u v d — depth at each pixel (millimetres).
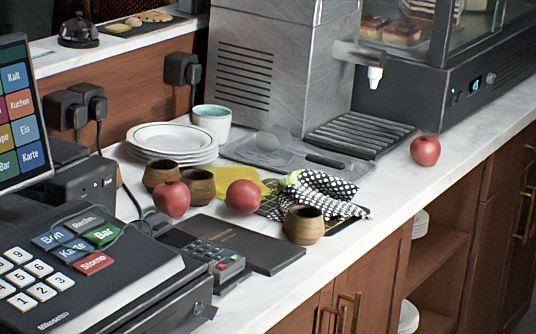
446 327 2861
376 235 2087
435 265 2629
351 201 2187
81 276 1503
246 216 2074
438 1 2479
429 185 2304
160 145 2291
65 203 1671
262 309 1742
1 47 1606
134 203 2078
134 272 1545
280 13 2388
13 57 1626
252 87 2475
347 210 2087
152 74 2427
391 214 2143
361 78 2627
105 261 1542
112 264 1548
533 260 3461
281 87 2438
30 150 1655
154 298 1529
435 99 2548
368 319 2253
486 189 2773
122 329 1466
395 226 2168
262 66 2446
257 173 2258
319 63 2426
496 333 3255
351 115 2618
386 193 2242
